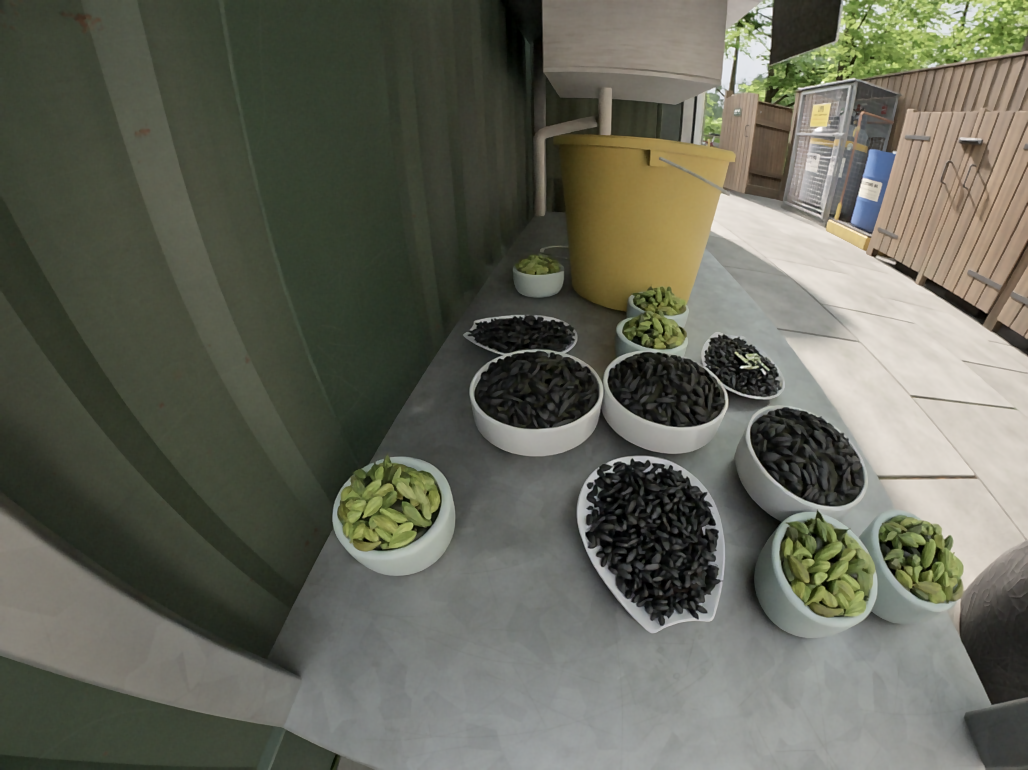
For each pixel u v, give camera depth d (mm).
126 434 116
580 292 575
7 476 61
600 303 547
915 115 1317
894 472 503
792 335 939
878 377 759
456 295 616
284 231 206
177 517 140
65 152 71
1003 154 834
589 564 232
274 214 193
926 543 146
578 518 245
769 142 4120
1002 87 989
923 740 94
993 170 909
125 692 63
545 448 287
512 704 159
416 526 213
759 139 4143
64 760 57
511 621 201
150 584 117
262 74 146
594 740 140
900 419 619
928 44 4228
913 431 583
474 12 454
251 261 185
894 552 155
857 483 207
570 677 171
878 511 230
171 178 119
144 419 130
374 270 331
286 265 215
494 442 301
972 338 990
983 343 955
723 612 193
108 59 71
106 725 79
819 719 124
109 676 59
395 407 406
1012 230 875
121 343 115
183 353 153
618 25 491
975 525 371
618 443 323
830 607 144
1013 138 763
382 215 328
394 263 368
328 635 185
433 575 226
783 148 4112
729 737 130
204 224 144
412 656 180
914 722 104
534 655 183
